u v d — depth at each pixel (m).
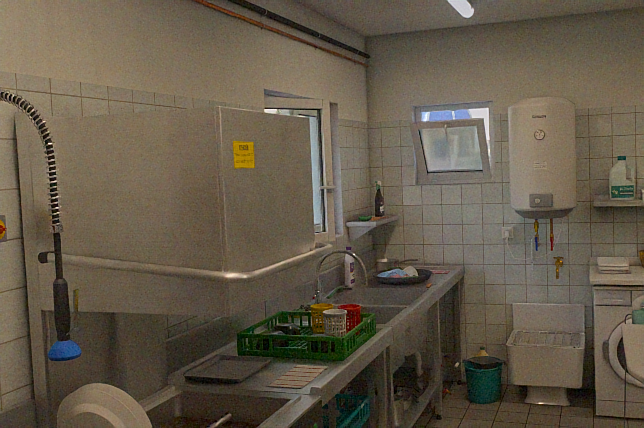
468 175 5.493
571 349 4.810
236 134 2.042
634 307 3.490
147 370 2.711
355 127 5.385
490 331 5.486
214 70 3.400
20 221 2.239
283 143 2.348
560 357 4.842
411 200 5.618
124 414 1.859
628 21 4.998
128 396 1.908
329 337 3.104
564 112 4.814
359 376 3.537
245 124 2.095
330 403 3.007
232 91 3.565
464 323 5.550
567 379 4.848
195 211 2.004
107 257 2.116
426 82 5.508
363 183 5.546
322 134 4.323
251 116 2.133
